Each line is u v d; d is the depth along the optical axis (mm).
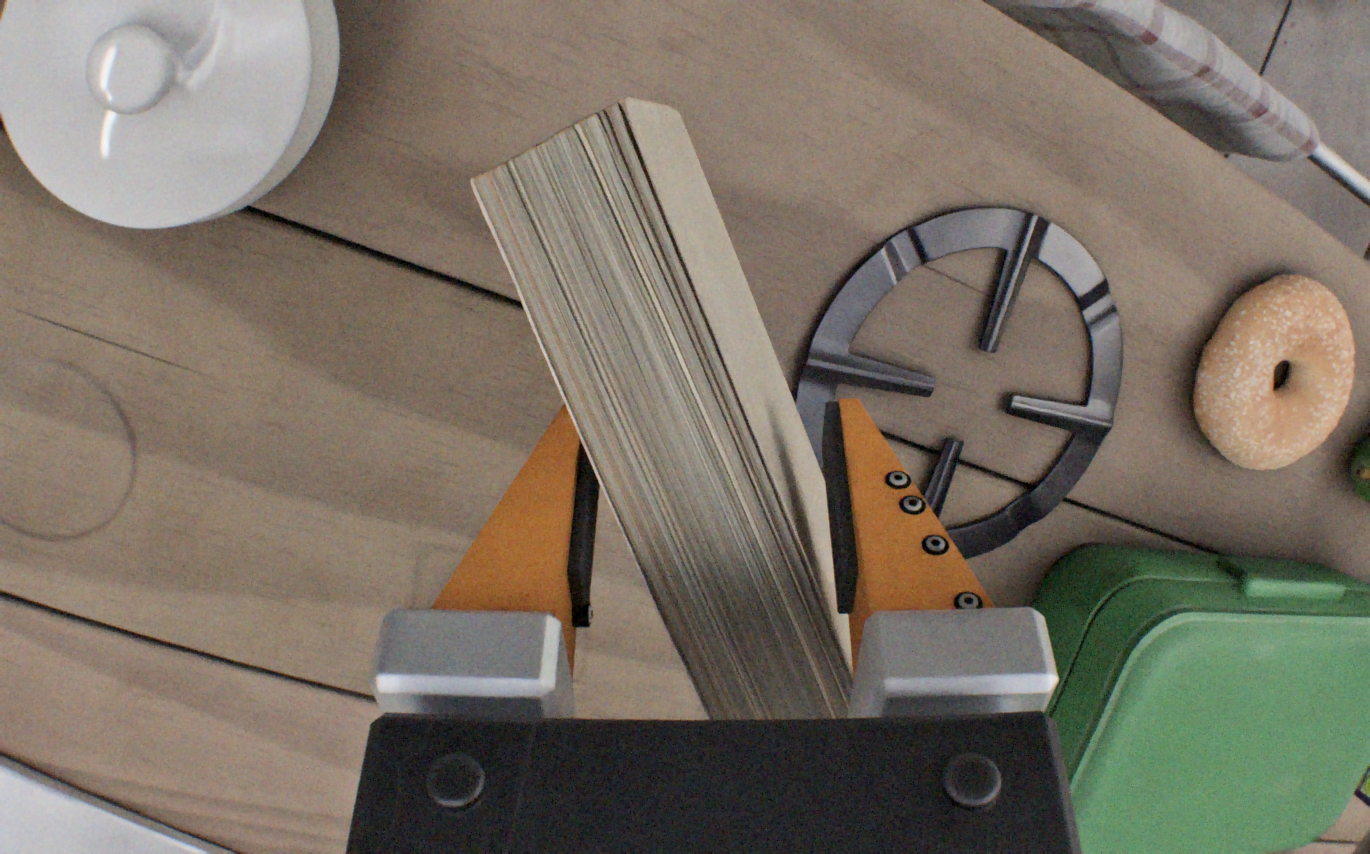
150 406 319
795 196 358
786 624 151
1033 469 426
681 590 151
